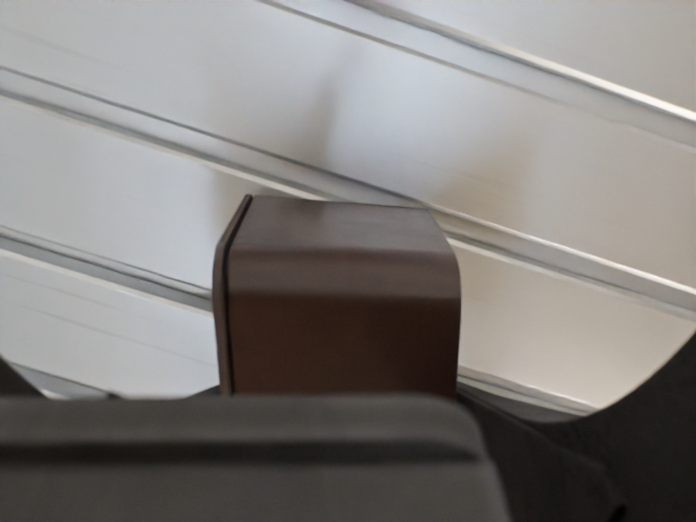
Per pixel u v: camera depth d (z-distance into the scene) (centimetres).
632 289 19.5
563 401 21.0
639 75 16.1
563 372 19.3
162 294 19.2
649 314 18.5
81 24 16.1
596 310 18.5
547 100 16.4
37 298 18.9
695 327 18.6
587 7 15.5
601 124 16.6
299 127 16.9
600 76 16.1
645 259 17.9
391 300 10.9
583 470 6.3
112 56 16.4
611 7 15.5
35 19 16.1
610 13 15.6
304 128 16.9
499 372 19.3
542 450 7.5
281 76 16.4
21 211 18.0
